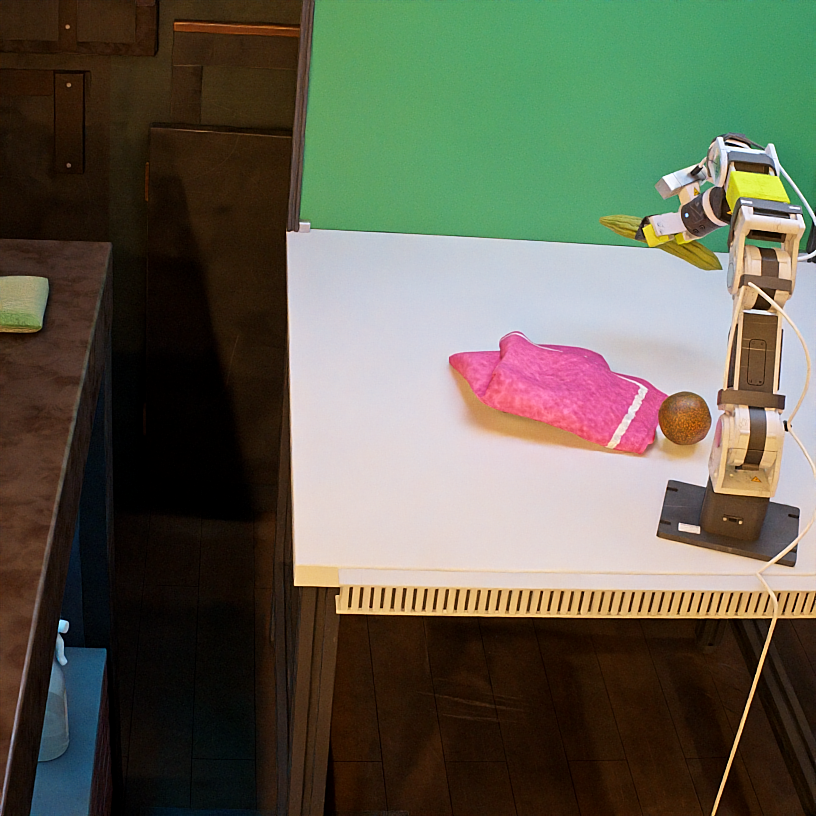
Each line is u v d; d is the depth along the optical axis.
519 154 2.469
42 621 1.322
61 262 1.907
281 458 2.674
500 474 1.892
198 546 3.176
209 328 3.009
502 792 2.617
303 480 1.835
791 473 1.963
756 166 1.890
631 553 1.766
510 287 2.380
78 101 2.757
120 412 3.152
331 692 1.804
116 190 2.885
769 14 2.372
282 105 2.828
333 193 2.476
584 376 2.021
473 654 2.953
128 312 3.029
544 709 2.826
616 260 2.518
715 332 2.315
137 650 2.856
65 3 2.627
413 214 2.510
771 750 2.773
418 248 2.477
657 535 1.801
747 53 2.406
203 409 3.109
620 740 2.766
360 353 2.137
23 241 1.953
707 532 1.804
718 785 2.677
